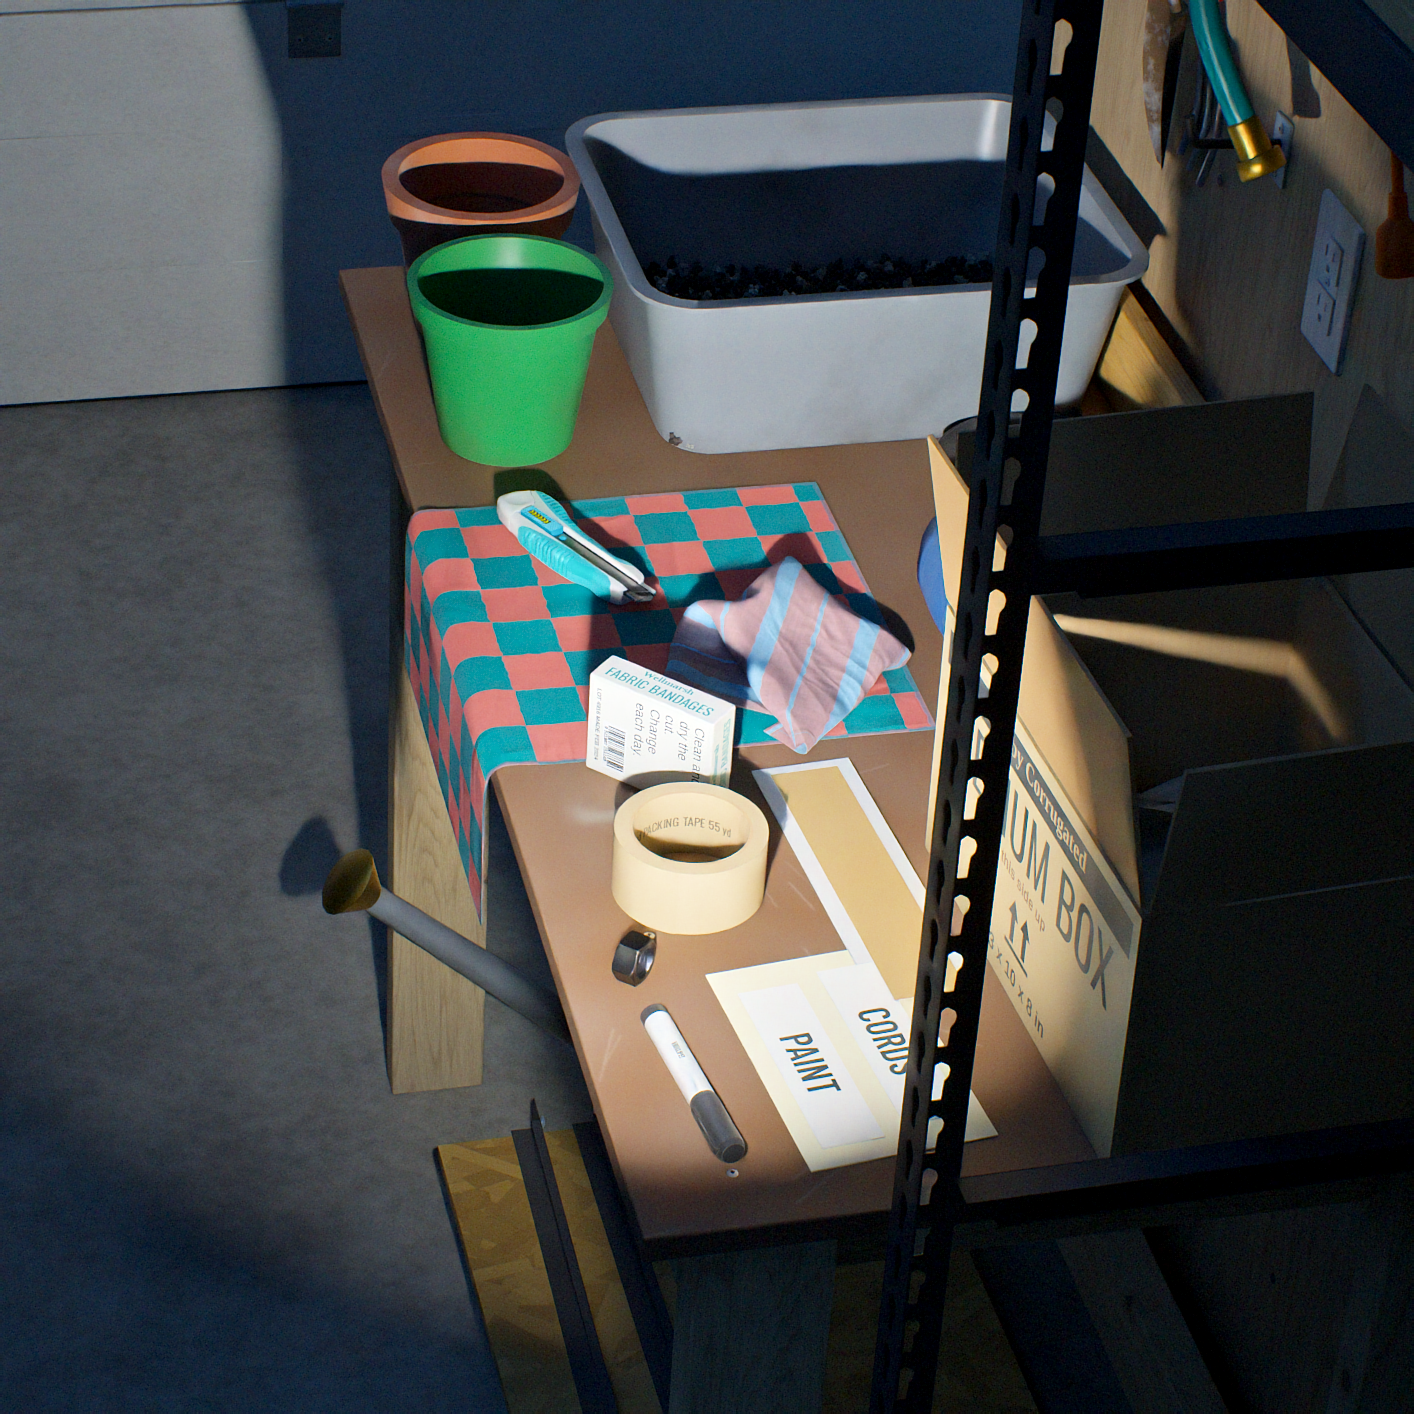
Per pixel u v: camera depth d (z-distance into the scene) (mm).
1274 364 2663
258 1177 3361
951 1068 1955
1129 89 2916
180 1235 3291
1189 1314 3018
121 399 4545
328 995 3587
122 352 4504
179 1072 3480
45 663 4051
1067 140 1652
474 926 3374
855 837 2397
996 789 1855
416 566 2690
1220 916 2046
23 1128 3402
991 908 1899
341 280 3027
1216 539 1775
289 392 4585
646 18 4411
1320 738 2360
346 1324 3207
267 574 4227
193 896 3710
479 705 2507
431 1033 3434
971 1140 2154
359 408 4560
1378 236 2310
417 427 2826
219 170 4396
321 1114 3439
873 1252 2213
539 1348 3090
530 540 2665
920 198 3053
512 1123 3441
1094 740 2022
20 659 4055
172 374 4536
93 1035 3519
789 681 2524
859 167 3028
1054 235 1678
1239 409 2293
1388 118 1260
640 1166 2122
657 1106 2167
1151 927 2036
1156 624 2344
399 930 3282
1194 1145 2143
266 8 4294
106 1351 3165
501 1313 3123
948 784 1826
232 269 4472
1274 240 2643
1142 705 2378
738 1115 2164
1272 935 2066
